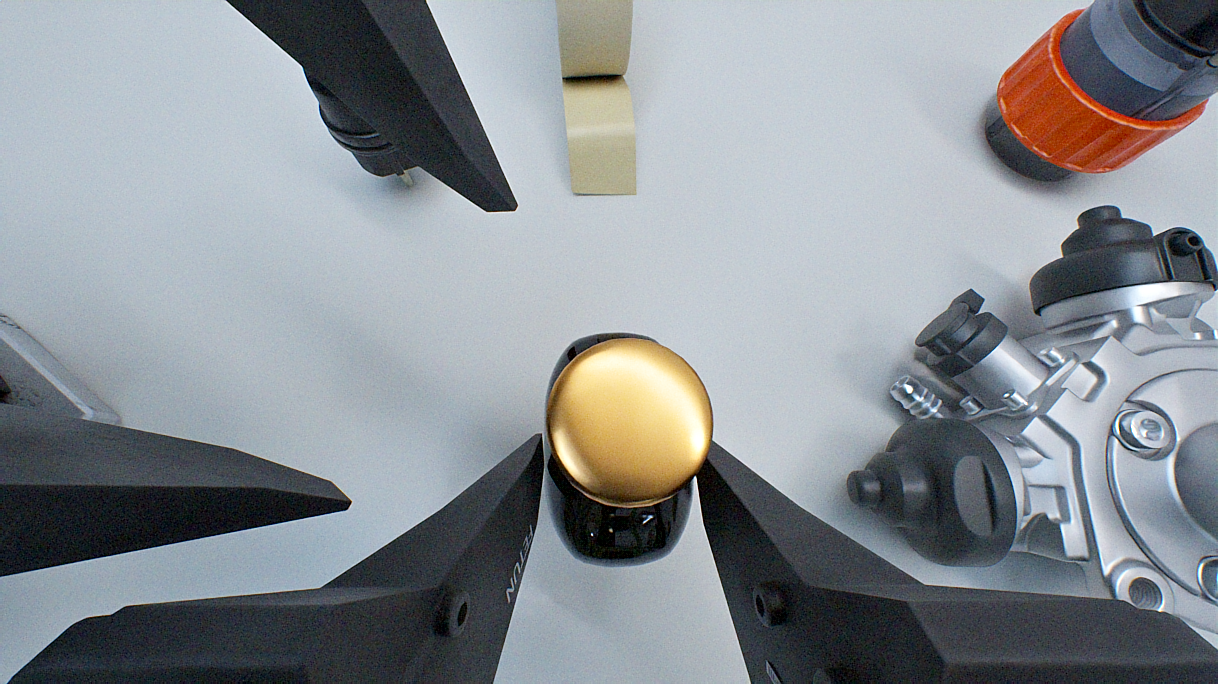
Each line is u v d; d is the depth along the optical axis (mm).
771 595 74
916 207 269
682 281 249
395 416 222
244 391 223
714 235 259
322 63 82
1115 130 229
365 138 210
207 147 263
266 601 51
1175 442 162
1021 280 258
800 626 69
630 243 255
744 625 91
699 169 271
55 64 276
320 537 205
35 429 62
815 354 240
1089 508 160
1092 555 159
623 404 88
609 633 199
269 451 215
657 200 264
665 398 88
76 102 268
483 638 84
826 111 288
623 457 85
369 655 53
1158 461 161
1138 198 277
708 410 89
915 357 242
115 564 199
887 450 204
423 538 78
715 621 202
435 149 87
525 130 275
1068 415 167
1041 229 268
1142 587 156
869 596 53
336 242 248
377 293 241
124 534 56
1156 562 155
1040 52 243
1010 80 260
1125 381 169
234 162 260
